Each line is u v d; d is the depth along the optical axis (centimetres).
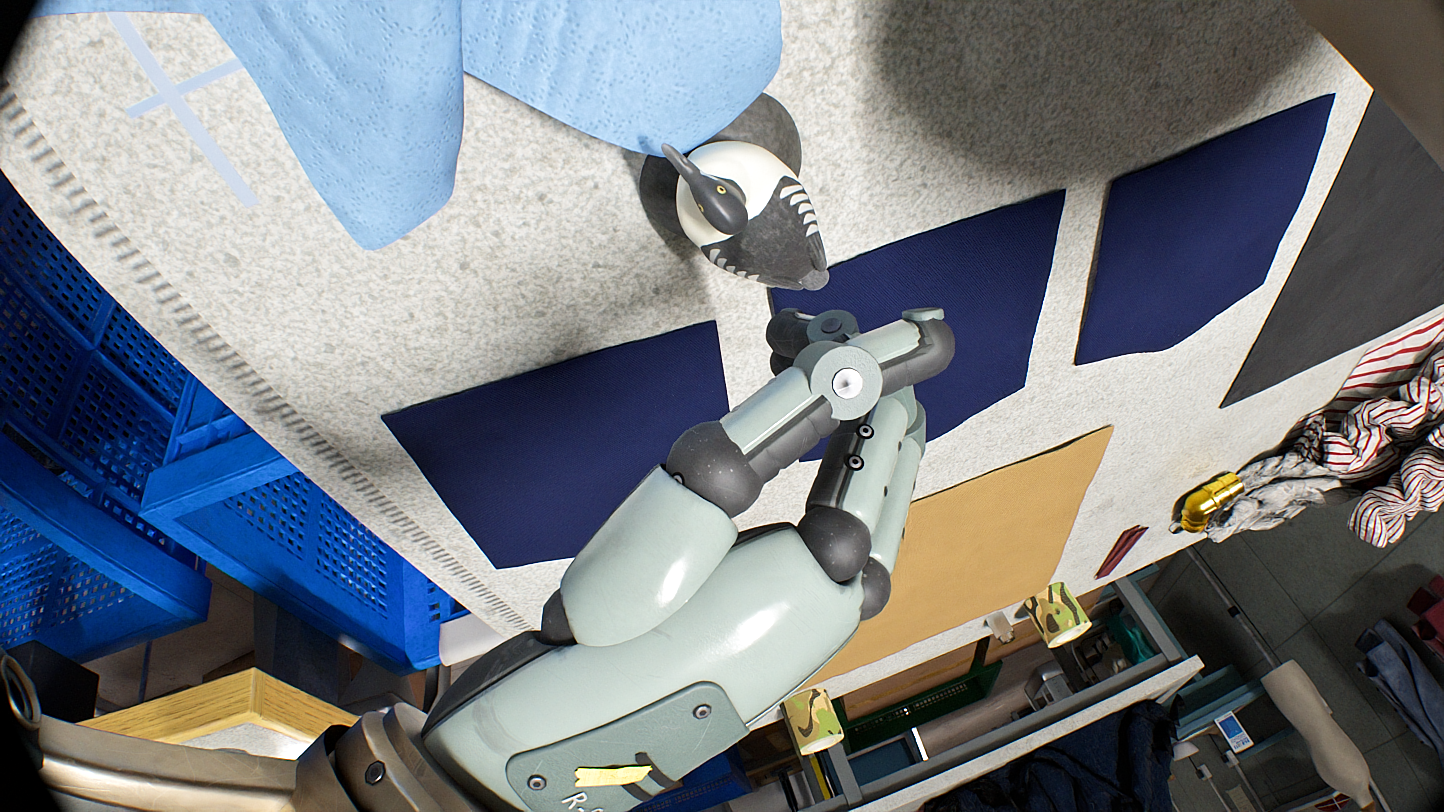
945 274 32.1
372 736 11.5
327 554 86.9
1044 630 70.7
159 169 18.4
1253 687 303.9
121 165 17.9
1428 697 214.4
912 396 15.0
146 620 69.1
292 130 18.2
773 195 20.8
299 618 72.4
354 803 10.6
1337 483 64.3
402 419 27.6
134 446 70.2
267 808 10.2
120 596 71.7
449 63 17.3
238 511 66.3
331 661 79.5
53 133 16.4
